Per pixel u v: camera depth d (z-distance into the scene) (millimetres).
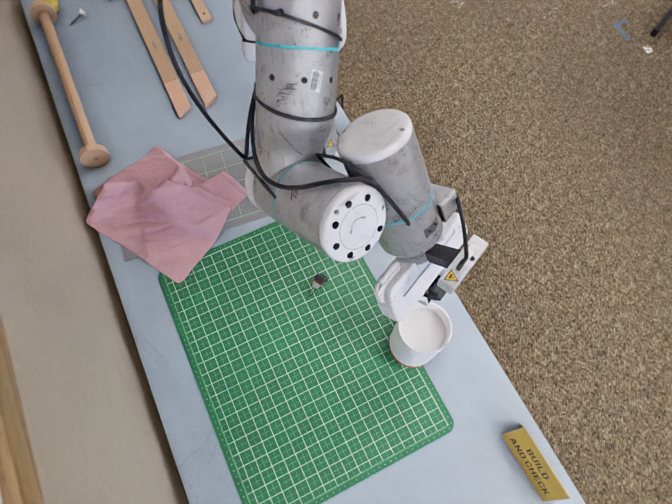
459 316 1072
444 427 978
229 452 953
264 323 1056
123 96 1297
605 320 1840
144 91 1304
